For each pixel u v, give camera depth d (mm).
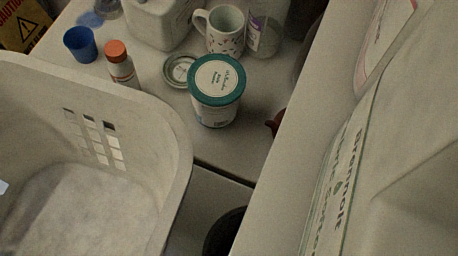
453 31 137
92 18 914
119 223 709
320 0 766
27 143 686
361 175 191
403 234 159
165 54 879
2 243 685
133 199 729
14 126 646
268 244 300
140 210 721
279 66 877
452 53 131
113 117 572
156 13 765
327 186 263
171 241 703
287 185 322
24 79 565
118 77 722
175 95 834
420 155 129
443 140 116
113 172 740
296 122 347
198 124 806
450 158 115
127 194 733
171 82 831
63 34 892
